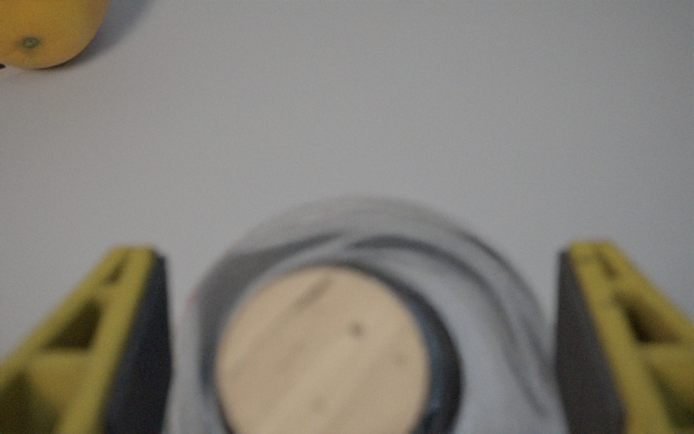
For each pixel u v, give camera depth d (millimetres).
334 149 566
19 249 541
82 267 534
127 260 135
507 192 548
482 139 566
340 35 607
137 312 125
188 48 606
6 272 534
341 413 112
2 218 551
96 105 587
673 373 114
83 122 582
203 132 575
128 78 596
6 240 544
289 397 113
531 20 608
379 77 590
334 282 114
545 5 613
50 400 115
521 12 611
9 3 557
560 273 135
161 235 542
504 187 550
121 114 583
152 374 126
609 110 573
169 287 138
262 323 114
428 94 583
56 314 123
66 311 123
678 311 122
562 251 137
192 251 537
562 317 134
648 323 124
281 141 570
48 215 551
